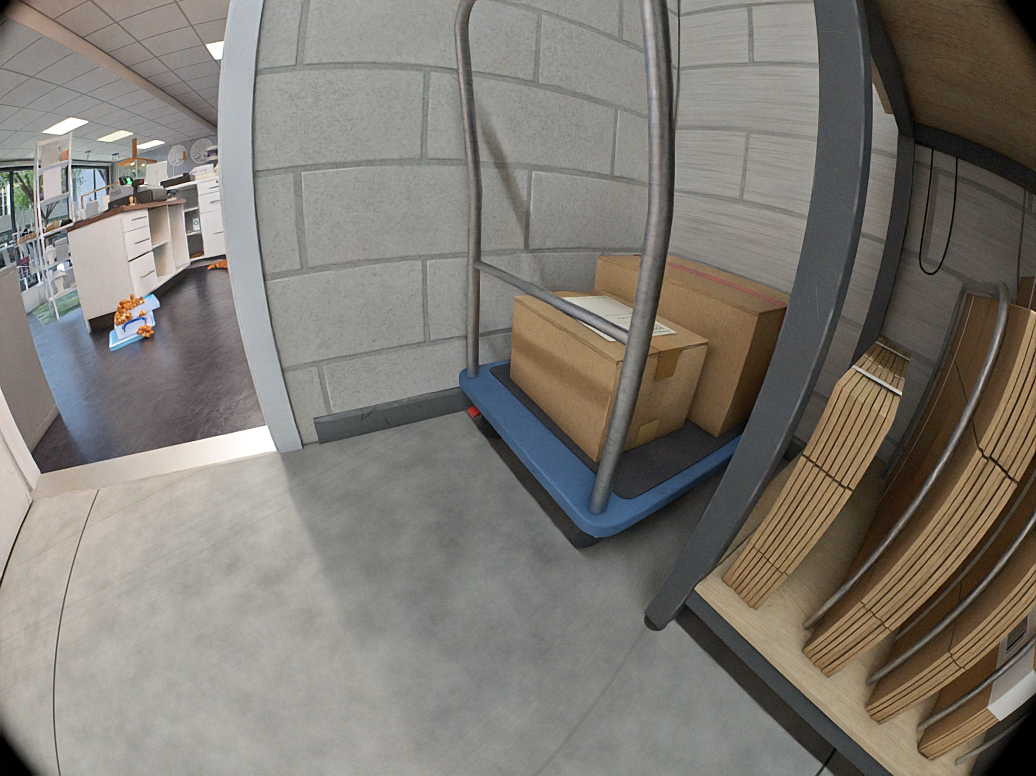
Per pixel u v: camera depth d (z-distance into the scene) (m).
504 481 0.747
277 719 0.282
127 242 1.374
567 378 0.599
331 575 0.512
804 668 0.239
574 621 0.476
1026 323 0.072
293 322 0.670
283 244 0.596
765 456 0.283
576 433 0.602
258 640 0.379
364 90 0.532
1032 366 0.068
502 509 0.679
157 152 4.876
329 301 0.691
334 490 0.682
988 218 0.240
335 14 0.423
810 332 0.230
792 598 0.326
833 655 0.219
